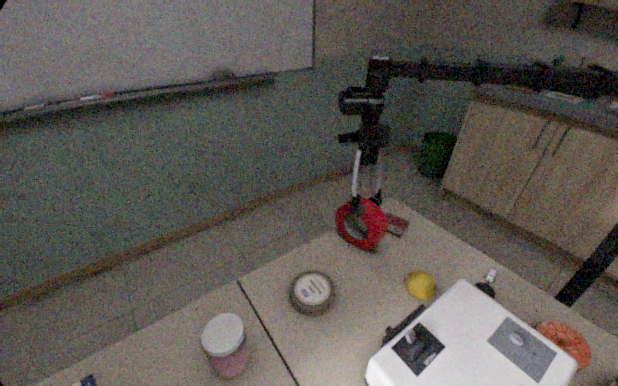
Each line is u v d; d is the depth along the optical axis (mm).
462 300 546
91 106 1218
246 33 1438
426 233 837
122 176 1431
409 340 473
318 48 1745
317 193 2250
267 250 1738
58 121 1175
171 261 1660
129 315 1383
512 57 1939
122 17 1126
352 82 2052
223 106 1563
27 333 1289
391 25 2011
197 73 1391
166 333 581
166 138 1467
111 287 1511
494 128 1666
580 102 1397
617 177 1300
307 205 2118
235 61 1472
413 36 2200
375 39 1985
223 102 1552
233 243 1783
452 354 464
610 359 546
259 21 1447
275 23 1500
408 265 736
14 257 1310
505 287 688
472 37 2095
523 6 1792
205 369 527
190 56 1338
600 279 1545
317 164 2258
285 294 658
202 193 1754
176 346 560
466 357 461
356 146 2446
